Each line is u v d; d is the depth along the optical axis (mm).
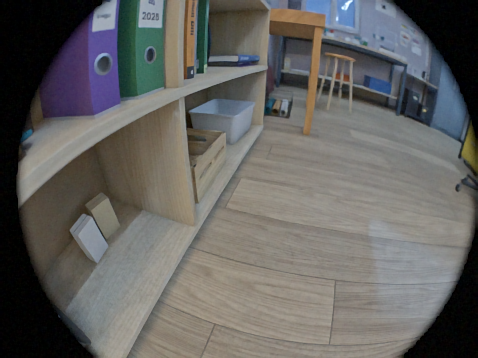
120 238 461
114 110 223
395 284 442
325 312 406
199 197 591
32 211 275
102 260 394
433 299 356
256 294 455
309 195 781
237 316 404
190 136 990
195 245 569
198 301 428
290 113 1675
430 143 1612
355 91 2996
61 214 379
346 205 738
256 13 792
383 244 573
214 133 738
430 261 480
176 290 445
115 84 210
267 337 362
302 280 488
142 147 424
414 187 864
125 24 194
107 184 551
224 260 535
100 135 188
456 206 726
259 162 966
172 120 366
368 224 653
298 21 885
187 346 327
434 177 979
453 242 525
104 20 141
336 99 2533
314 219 675
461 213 674
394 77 2576
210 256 542
